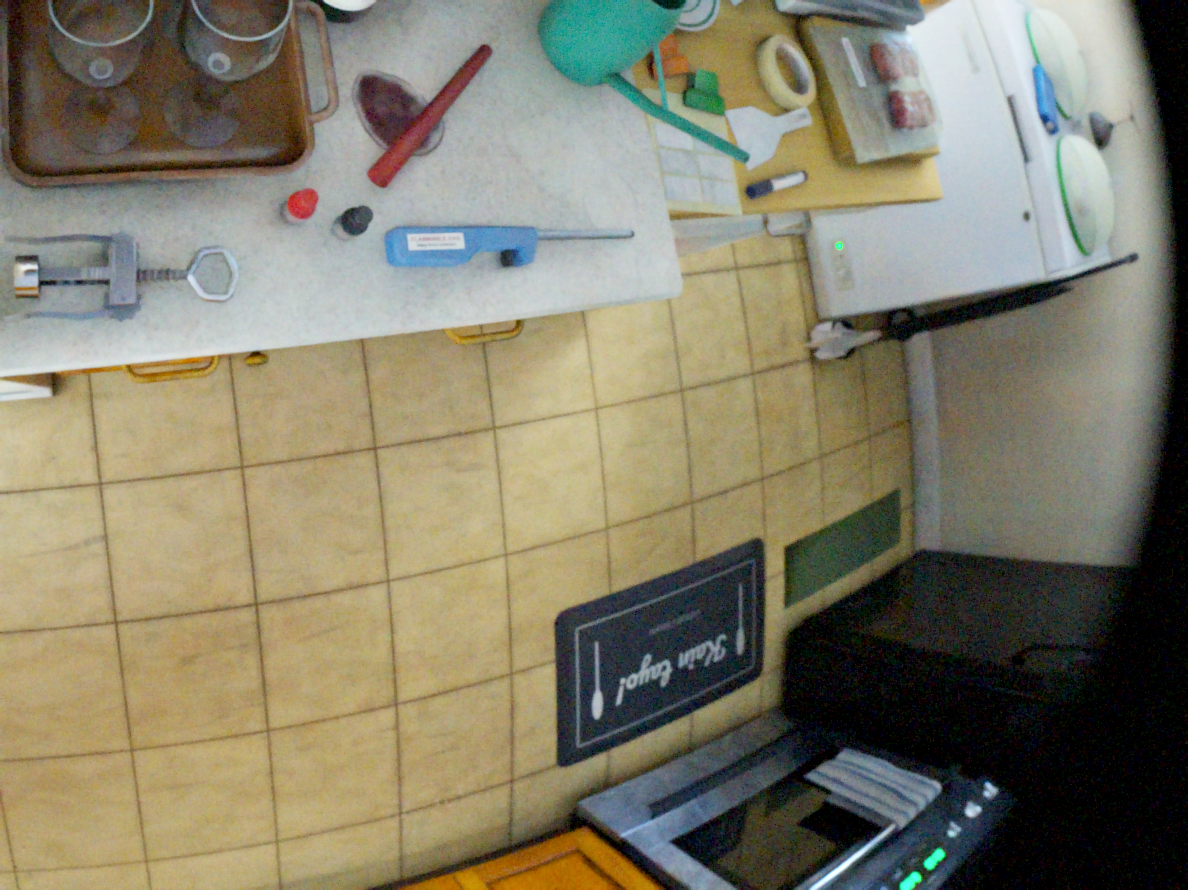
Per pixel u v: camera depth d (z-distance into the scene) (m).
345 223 0.580
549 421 1.529
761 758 1.193
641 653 1.445
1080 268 0.790
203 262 0.596
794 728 1.225
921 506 1.544
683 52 0.708
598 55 0.589
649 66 0.697
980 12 0.925
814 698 1.307
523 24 0.655
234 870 1.330
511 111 0.638
